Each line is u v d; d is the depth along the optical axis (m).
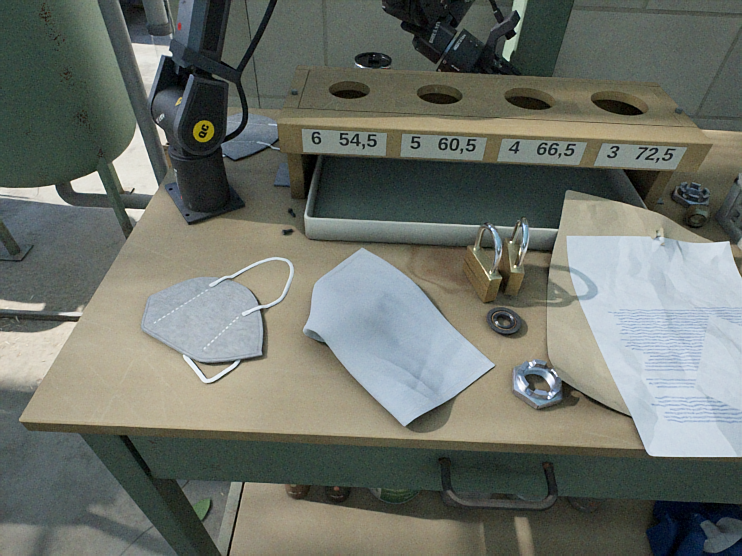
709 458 0.448
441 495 1.020
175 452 0.525
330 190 0.689
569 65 0.985
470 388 0.476
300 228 0.641
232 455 0.526
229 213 0.658
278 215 0.659
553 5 0.784
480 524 0.995
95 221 1.979
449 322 0.535
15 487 1.226
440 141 0.574
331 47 0.974
